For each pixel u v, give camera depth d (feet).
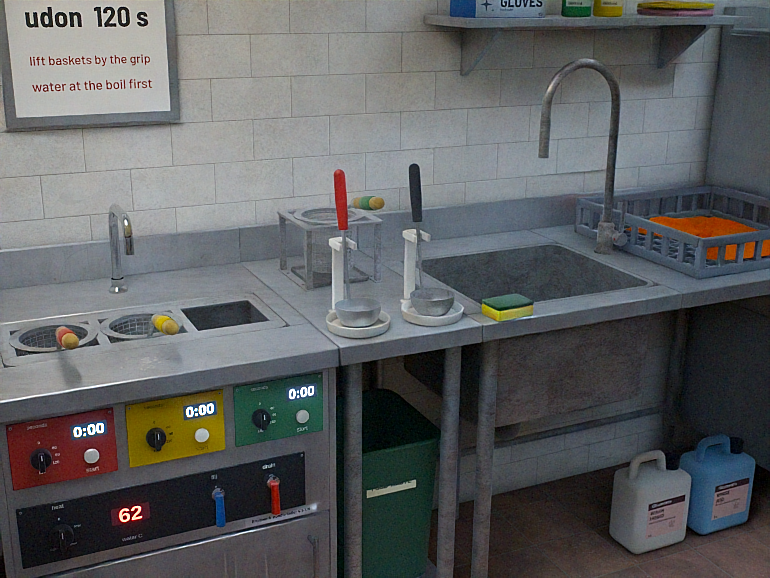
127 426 5.709
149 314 6.686
